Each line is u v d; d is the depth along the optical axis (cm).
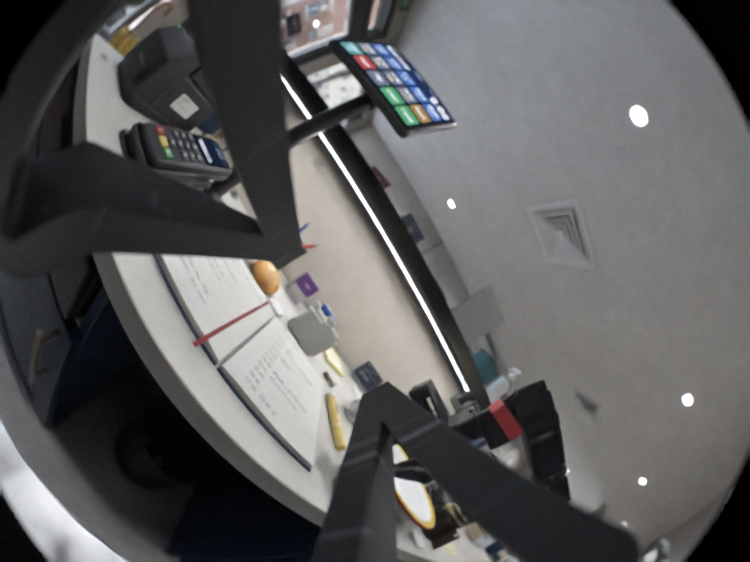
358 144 351.1
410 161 323.5
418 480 22.5
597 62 43.2
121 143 14.5
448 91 165.3
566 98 79.3
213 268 26.9
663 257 66.1
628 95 40.5
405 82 34.9
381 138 353.9
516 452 525.5
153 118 22.4
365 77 30.8
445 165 254.2
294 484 17.7
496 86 119.8
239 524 34.3
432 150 256.8
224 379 19.1
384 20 124.6
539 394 19.5
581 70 56.1
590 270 137.9
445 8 89.7
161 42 13.2
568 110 84.1
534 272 213.4
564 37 47.7
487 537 299.5
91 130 9.3
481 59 110.2
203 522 35.9
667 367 73.2
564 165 114.8
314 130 38.0
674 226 51.2
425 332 73.2
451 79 150.7
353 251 66.6
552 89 83.3
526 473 521.3
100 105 10.0
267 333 32.7
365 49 31.4
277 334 35.5
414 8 107.5
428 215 384.3
